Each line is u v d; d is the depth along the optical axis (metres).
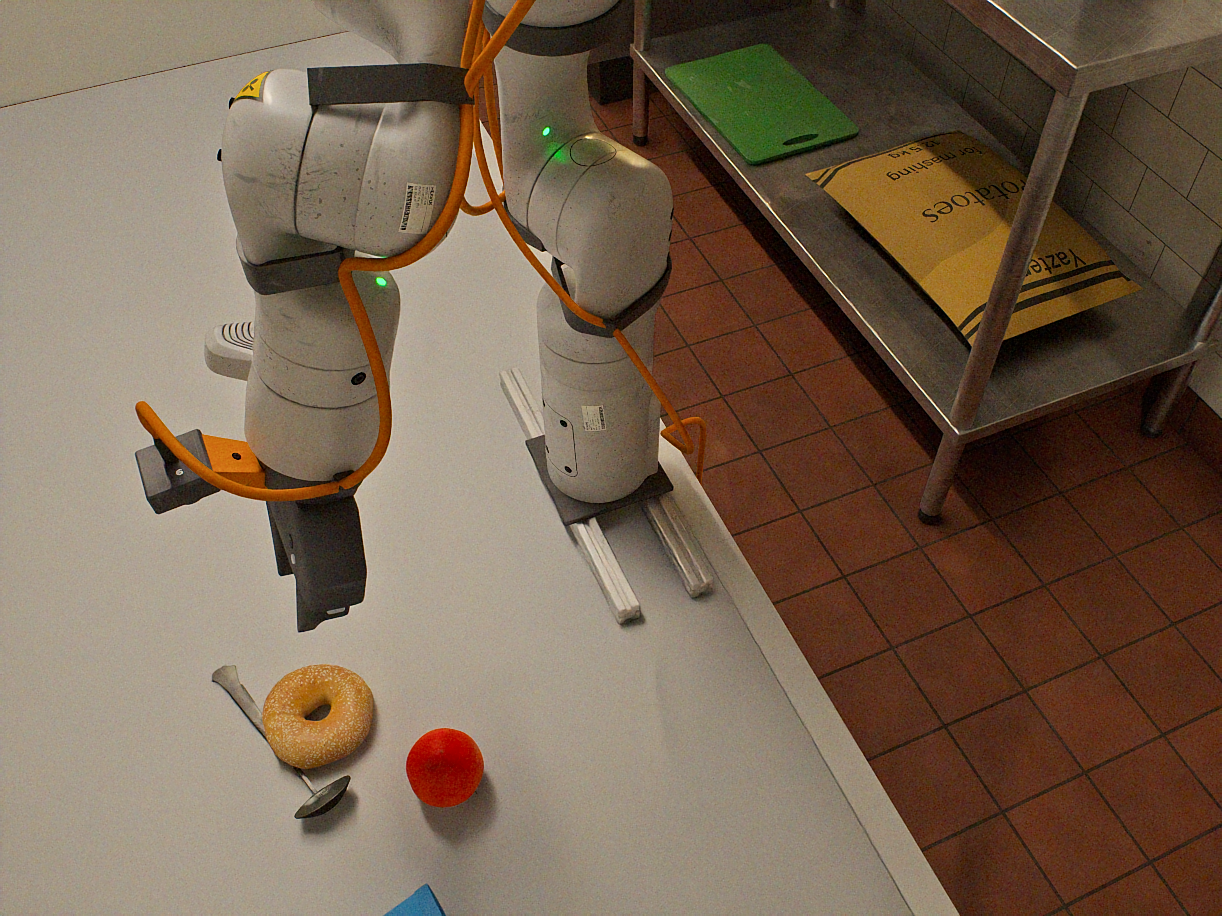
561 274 0.829
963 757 1.679
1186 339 1.901
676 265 2.400
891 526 1.956
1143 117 1.940
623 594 0.943
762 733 0.880
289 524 0.631
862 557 1.914
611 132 2.716
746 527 1.954
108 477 1.043
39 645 0.927
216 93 1.461
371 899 0.795
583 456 0.946
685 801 0.844
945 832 1.604
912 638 1.812
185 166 1.357
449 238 1.268
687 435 0.885
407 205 0.478
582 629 0.940
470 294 1.207
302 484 0.607
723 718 0.888
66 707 0.891
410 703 0.896
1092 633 1.818
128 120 1.422
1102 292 1.882
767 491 2.006
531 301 1.200
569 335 0.838
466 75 0.480
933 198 1.943
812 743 0.875
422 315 1.186
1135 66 1.282
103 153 1.375
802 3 2.811
